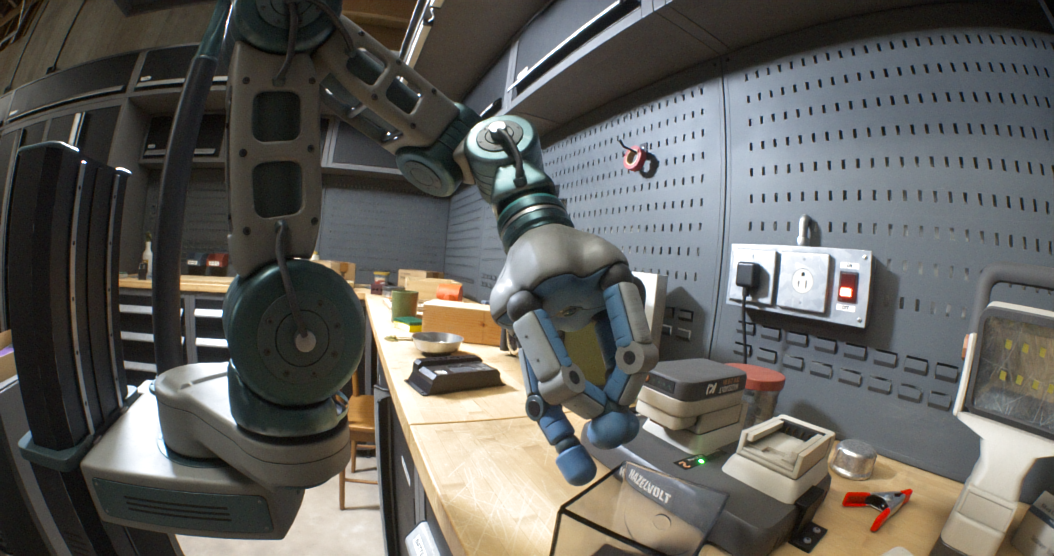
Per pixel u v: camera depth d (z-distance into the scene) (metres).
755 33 0.482
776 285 0.488
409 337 0.873
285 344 0.228
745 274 0.509
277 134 0.222
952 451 0.217
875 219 0.361
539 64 0.848
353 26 0.239
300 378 0.239
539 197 0.286
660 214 0.778
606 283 0.241
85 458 0.170
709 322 0.653
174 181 0.366
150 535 0.272
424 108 0.308
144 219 1.530
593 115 1.009
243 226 0.210
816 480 0.243
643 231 0.828
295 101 0.230
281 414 0.231
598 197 0.987
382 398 0.699
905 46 0.276
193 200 1.694
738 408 0.359
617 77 0.793
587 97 0.934
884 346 0.348
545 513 0.279
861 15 0.294
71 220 0.176
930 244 0.281
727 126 0.602
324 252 2.138
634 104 0.847
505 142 0.306
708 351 0.650
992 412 0.111
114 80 0.910
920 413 0.280
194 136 0.380
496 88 1.210
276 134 0.221
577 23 0.735
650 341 0.229
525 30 1.010
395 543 0.758
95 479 0.168
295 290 0.232
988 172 0.173
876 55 0.299
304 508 1.331
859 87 0.345
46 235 0.136
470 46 1.187
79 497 0.146
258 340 0.213
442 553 0.338
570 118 1.105
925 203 0.282
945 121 0.223
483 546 0.230
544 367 0.222
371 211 2.233
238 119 0.190
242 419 0.227
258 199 0.225
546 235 0.250
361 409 1.543
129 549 0.202
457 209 2.270
